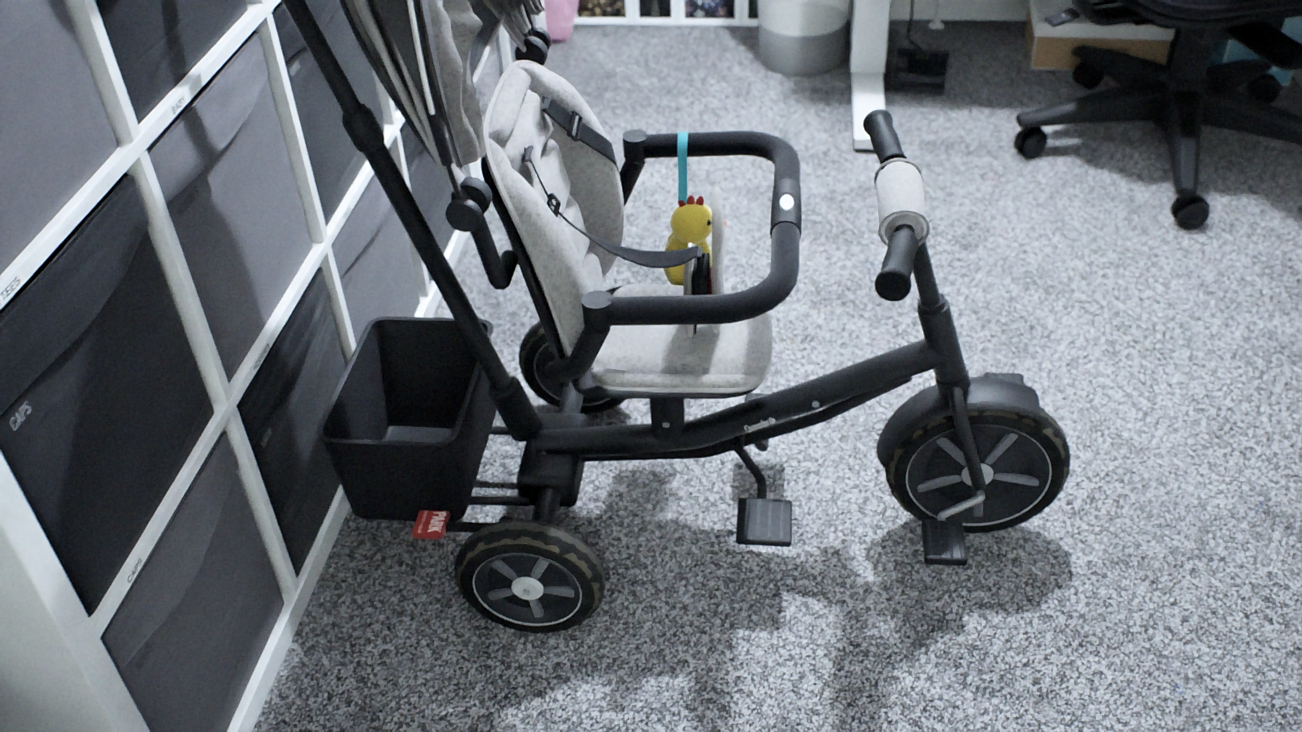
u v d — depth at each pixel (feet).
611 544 5.705
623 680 5.096
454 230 7.686
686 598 5.428
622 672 5.128
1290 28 8.709
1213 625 5.176
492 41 4.686
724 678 5.080
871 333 6.881
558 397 6.350
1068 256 7.392
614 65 9.813
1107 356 6.621
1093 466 5.961
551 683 5.101
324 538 5.664
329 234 5.585
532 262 4.303
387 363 5.949
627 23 10.401
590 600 5.072
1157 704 4.884
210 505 4.544
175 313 4.288
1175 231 7.550
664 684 5.069
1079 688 4.959
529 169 4.483
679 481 6.014
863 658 5.122
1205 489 5.804
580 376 4.516
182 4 4.242
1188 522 5.640
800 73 9.459
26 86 3.402
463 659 5.221
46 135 3.504
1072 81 9.213
